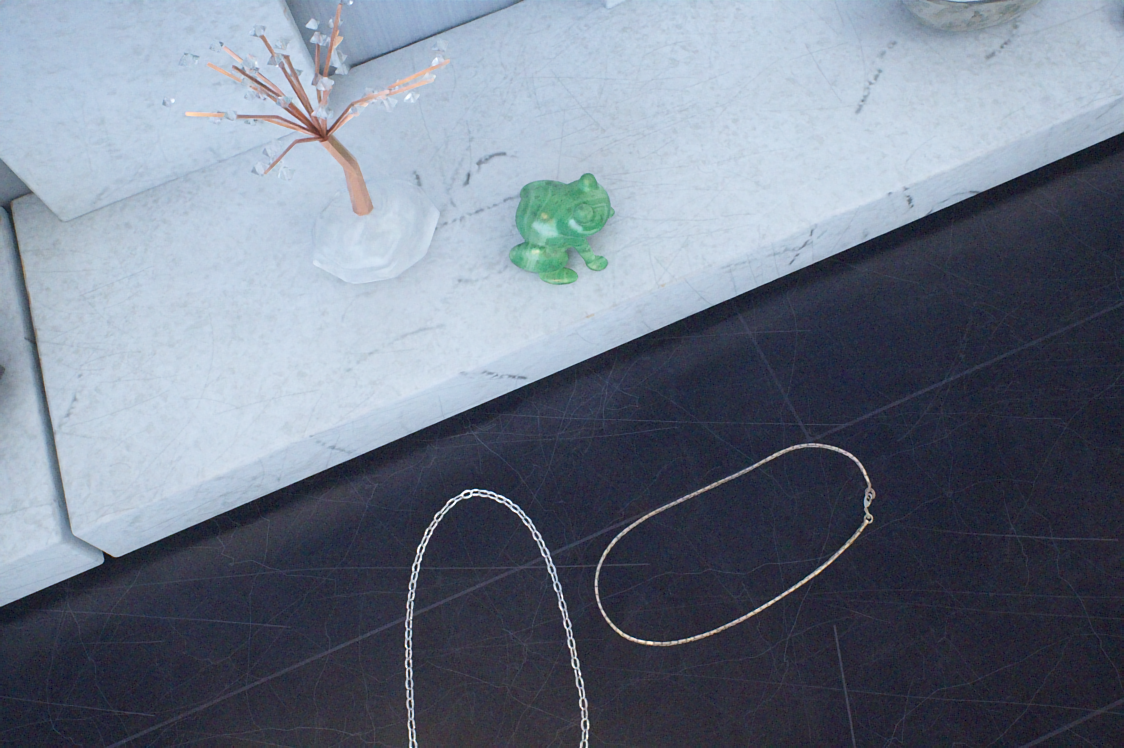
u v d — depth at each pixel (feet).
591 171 2.013
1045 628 1.746
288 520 1.972
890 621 1.777
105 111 1.899
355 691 1.819
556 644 1.819
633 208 1.965
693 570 1.851
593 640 1.815
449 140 2.082
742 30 2.128
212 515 1.935
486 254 1.955
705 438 1.958
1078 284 2.017
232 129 2.055
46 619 1.936
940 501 1.859
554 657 1.809
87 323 1.980
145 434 1.862
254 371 1.896
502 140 2.068
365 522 1.954
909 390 1.957
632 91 2.088
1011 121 1.963
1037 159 2.052
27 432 1.889
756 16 2.140
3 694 1.882
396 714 1.795
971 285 2.039
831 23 2.112
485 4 2.218
